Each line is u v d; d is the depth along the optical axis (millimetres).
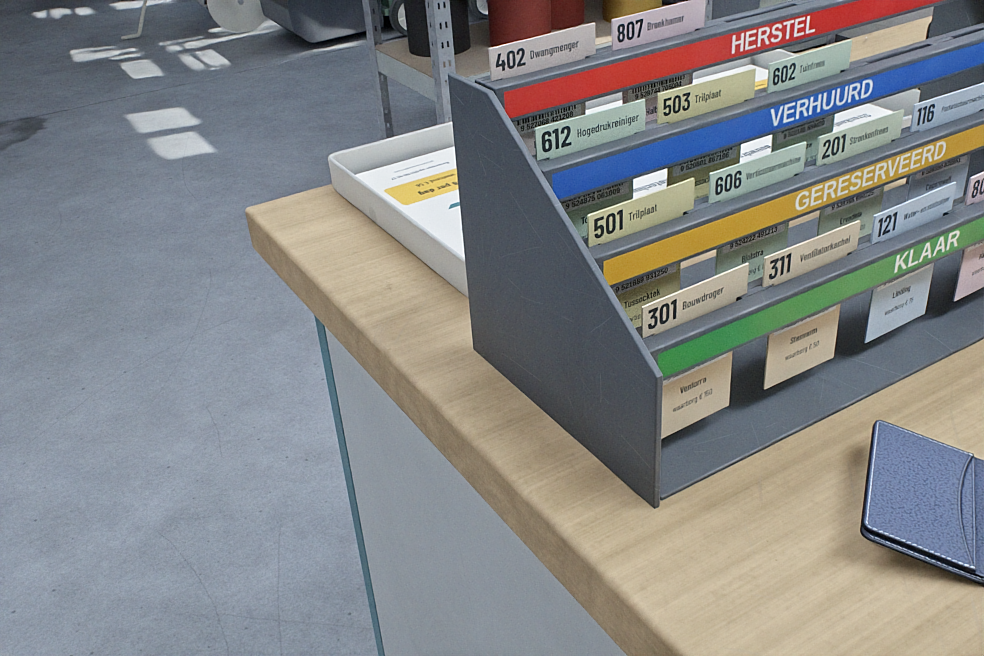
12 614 1695
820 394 529
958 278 568
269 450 2039
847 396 526
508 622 591
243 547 1801
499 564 572
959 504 443
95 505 1924
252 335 2432
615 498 473
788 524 451
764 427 507
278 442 2060
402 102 3856
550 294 485
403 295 652
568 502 472
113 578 1753
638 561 437
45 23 5303
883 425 480
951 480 455
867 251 502
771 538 444
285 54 4524
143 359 2368
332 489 1923
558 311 483
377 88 2957
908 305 553
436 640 745
